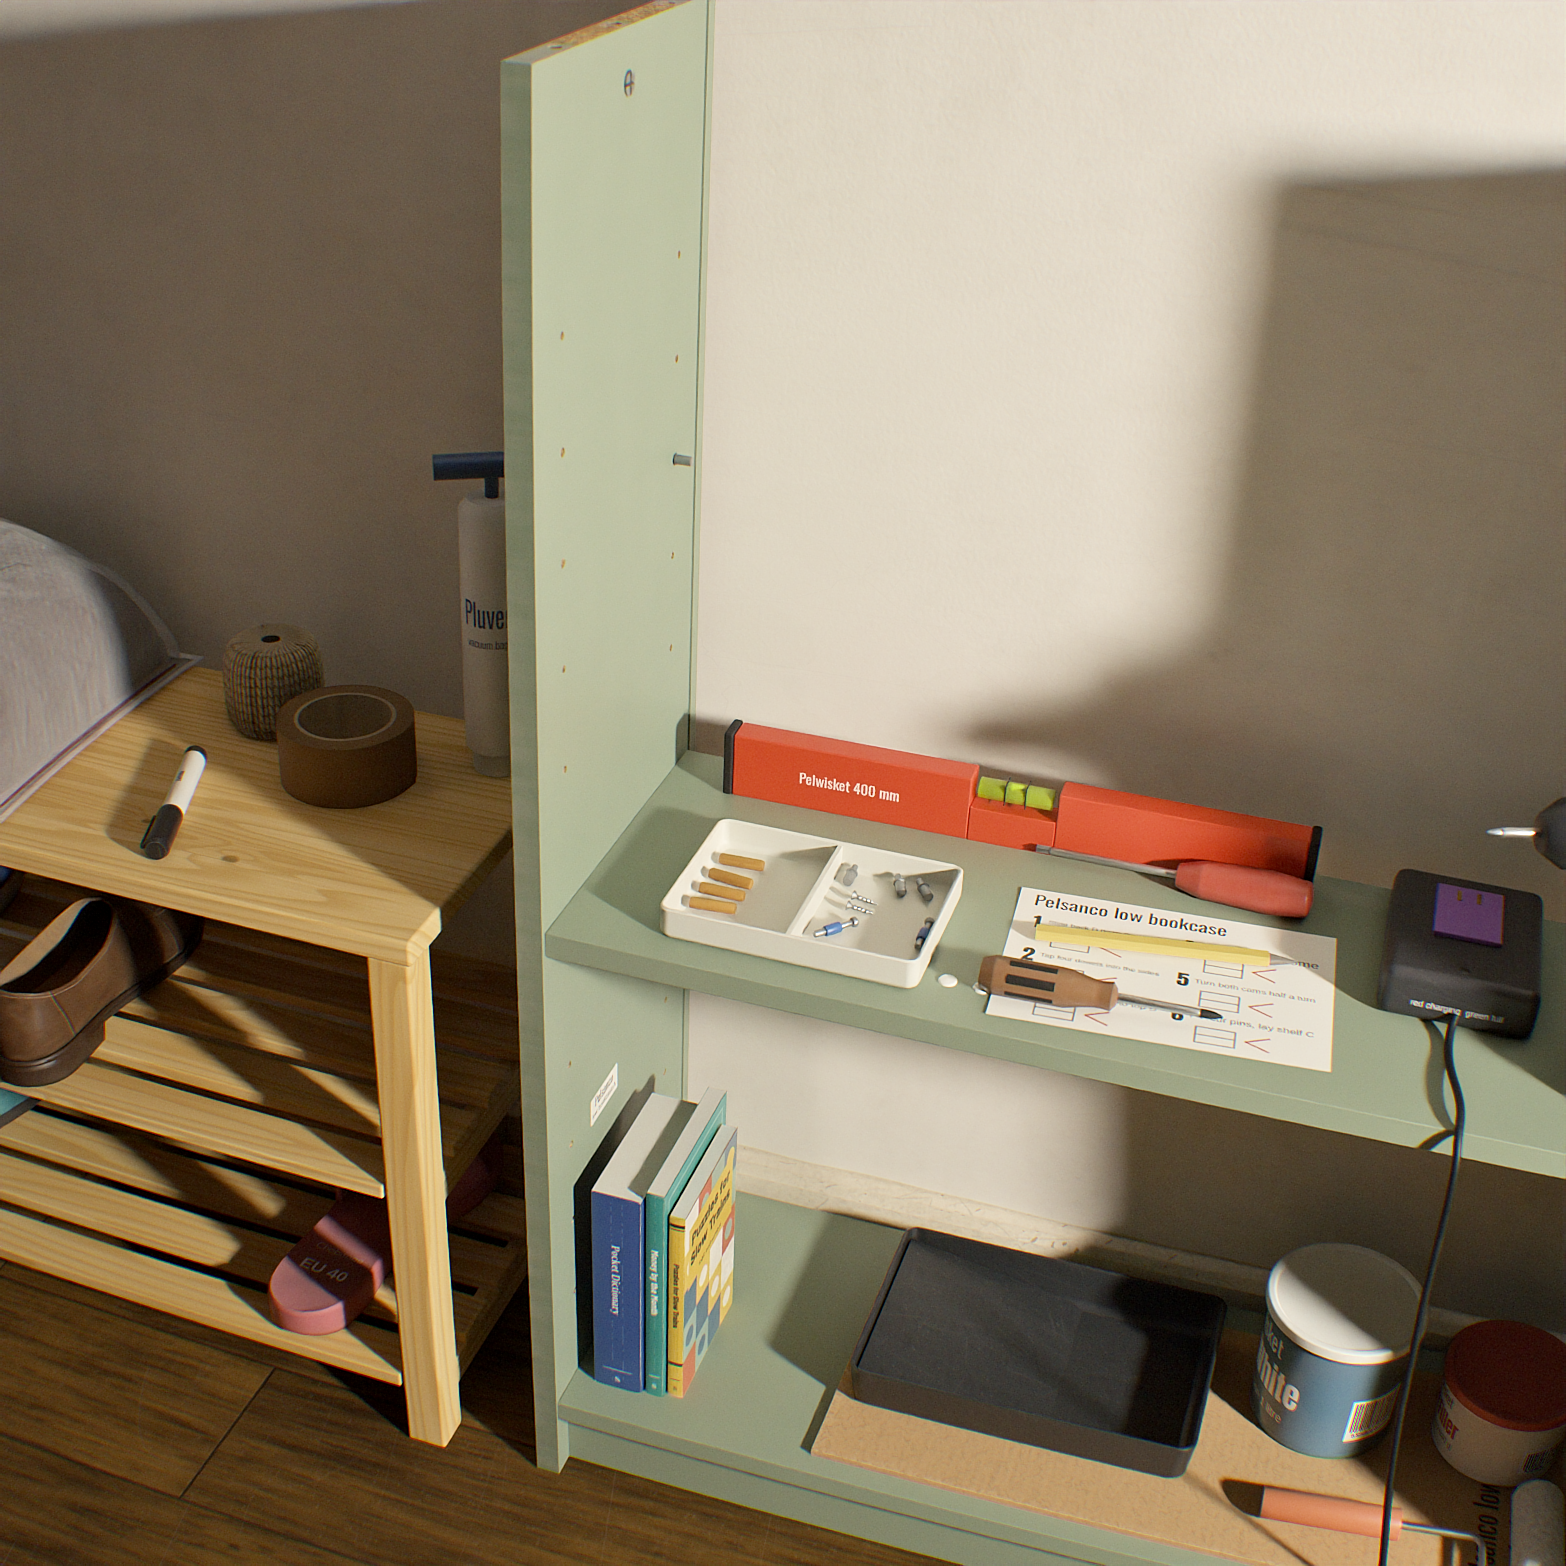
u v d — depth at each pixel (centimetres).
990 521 142.6
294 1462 155.8
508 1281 167.5
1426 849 143.8
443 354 149.4
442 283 146.8
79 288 156.3
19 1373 161.5
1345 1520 142.5
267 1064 157.4
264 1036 160.4
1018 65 127.6
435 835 145.7
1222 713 143.9
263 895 138.0
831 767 145.1
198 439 159.4
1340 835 145.4
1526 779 139.1
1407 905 133.1
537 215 110.1
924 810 144.6
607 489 128.2
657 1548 150.8
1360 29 120.2
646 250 126.5
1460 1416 147.3
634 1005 153.4
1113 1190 166.0
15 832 143.2
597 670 132.7
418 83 140.1
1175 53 124.3
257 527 161.5
